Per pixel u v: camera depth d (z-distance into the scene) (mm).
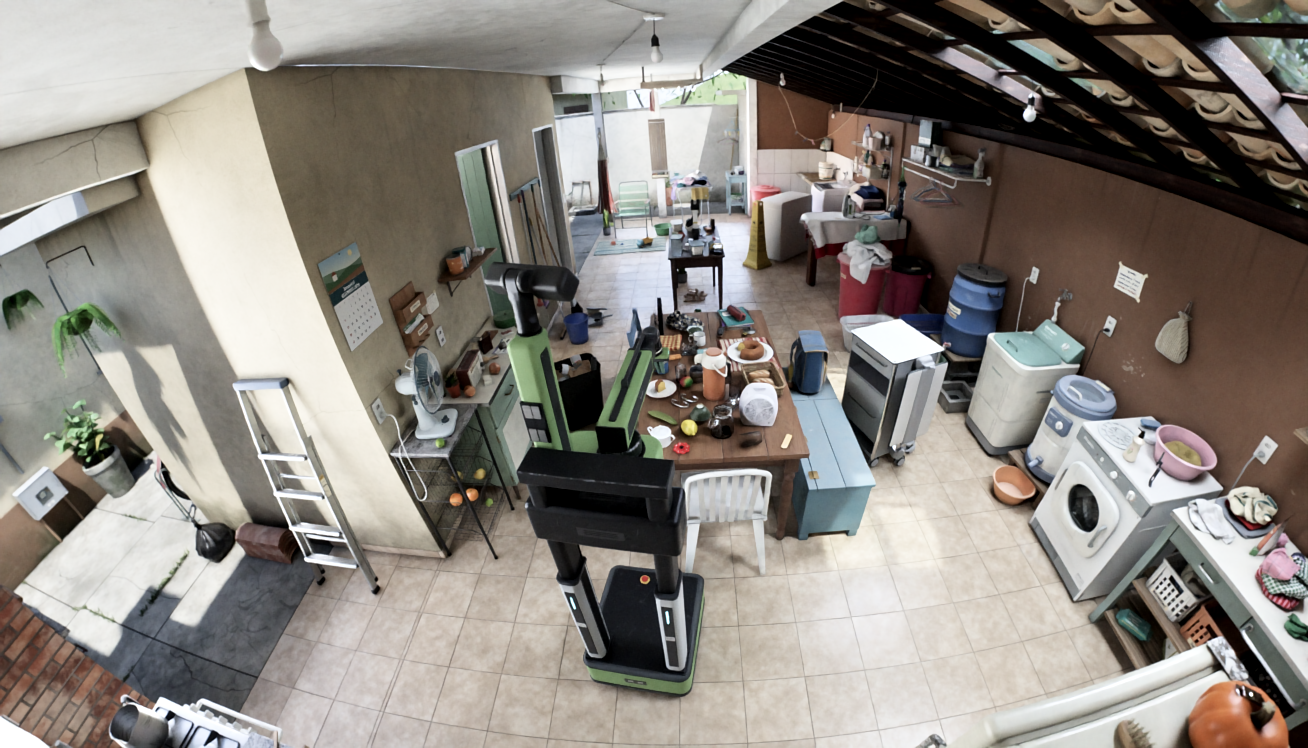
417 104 2439
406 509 2411
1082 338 2571
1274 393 1243
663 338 3227
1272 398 1253
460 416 2432
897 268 4631
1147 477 1626
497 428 2694
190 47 815
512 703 1888
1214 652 514
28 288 2317
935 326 4410
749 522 2778
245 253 1608
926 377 2588
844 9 1939
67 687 958
